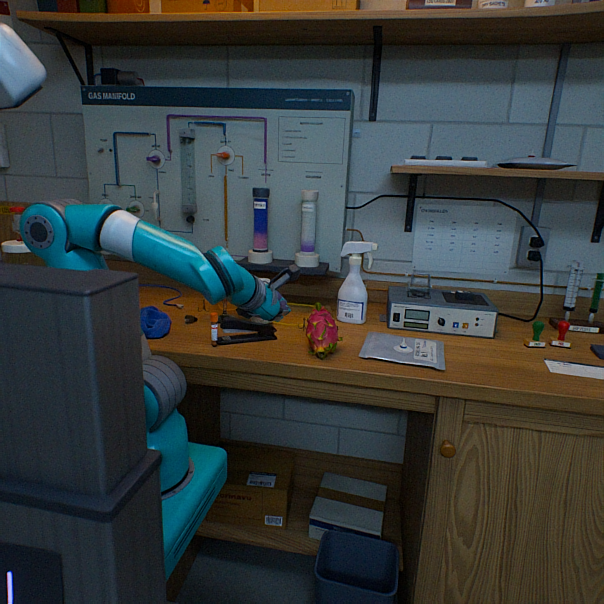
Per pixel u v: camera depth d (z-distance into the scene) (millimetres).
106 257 1552
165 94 1267
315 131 1223
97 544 470
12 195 1553
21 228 666
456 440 939
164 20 1113
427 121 1271
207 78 1343
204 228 1348
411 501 1236
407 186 1323
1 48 550
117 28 1186
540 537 968
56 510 468
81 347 429
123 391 484
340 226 1277
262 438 1632
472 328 1137
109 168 1351
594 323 1232
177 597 1366
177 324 1143
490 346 1086
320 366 932
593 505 929
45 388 452
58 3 1164
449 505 981
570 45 1158
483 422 919
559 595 995
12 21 1400
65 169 1495
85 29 1210
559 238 1290
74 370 438
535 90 1207
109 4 1163
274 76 1309
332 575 1325
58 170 1500
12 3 1387
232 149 1274
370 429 1548
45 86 1434
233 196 1308
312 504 1533
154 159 1291
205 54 1327
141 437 529
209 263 632
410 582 1123
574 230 1278
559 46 1173
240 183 1295
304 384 989
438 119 1265
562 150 1232
